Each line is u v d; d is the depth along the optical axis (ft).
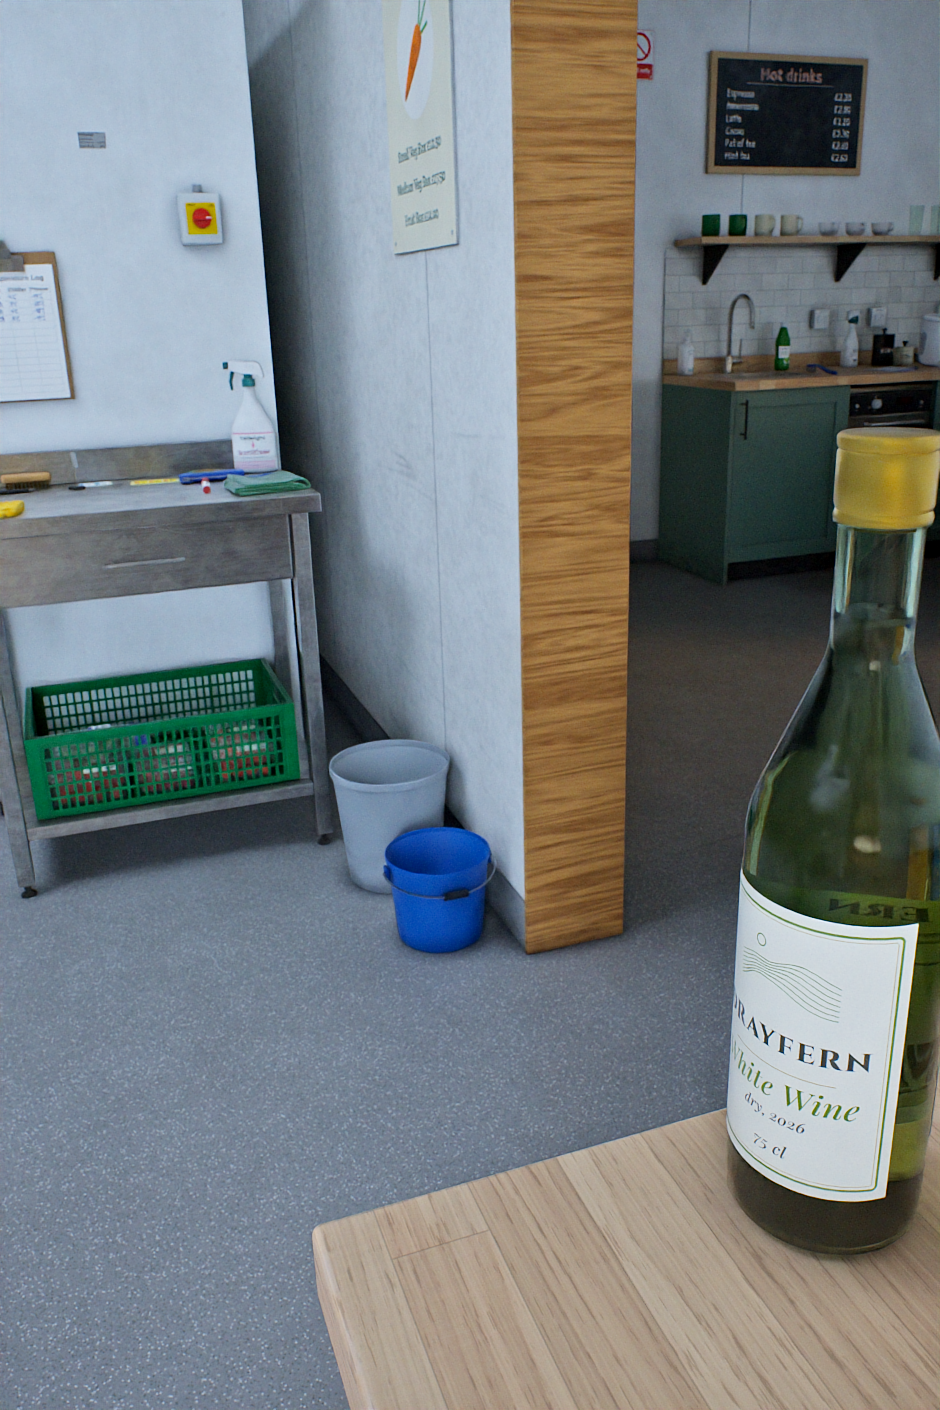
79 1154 5.844
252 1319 4.855
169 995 7.192
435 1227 1.462
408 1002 7.050
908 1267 1.378
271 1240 5.268
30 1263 5.173
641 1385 1.239
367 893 8.377
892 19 17.261
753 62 16.650
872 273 18.473
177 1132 5.984
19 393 8.732
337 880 8.581
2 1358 4.699
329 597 12.046
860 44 17.210
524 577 6.658
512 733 7.257
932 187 18.390
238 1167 5.726
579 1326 1.313
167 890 8.504
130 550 7.920
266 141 11.810
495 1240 1.438
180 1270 5.115
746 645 14.055
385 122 7.942
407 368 8.273
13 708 9.280
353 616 11.093
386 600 9.797
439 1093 6.226
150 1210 5.465
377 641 10.312
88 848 9.211
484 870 7.553
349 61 8.560
